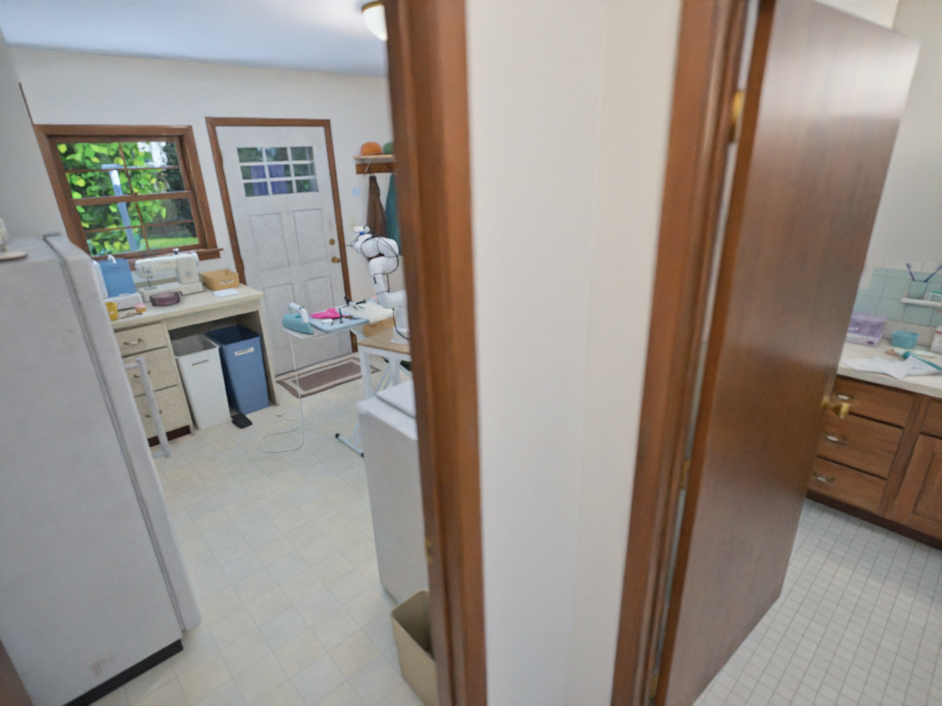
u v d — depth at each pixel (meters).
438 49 0.729
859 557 2.306
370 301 3.316
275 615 2.120
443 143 0.775
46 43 2.823
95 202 3.352
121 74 3.242
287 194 4.146
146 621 1.846
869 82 1.225
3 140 1.843
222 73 3.620
